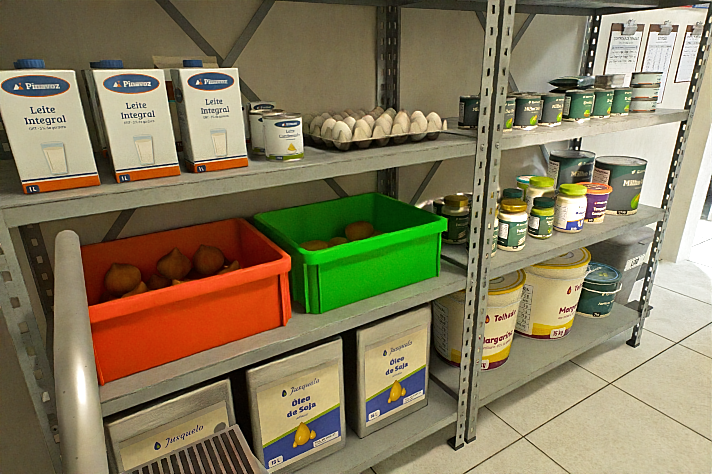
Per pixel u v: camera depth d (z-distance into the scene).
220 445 0.776
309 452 1.104
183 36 1.012
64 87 0.633
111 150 0.683
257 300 0.888
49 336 0.925
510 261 1.223
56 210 0.630
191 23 1.013
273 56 1.129
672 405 1.494
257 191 1.209
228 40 1.063
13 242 0.958
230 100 0.755
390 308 1.026
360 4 1.191
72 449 0.293
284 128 0.813
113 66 0.662
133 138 0.694
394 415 1.235
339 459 1.137
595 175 1.586
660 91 2.102
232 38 1.067
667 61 2.059
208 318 0.844
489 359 1.428
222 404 0.935
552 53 1.657
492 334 1.388
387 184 1.403
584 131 1.216
